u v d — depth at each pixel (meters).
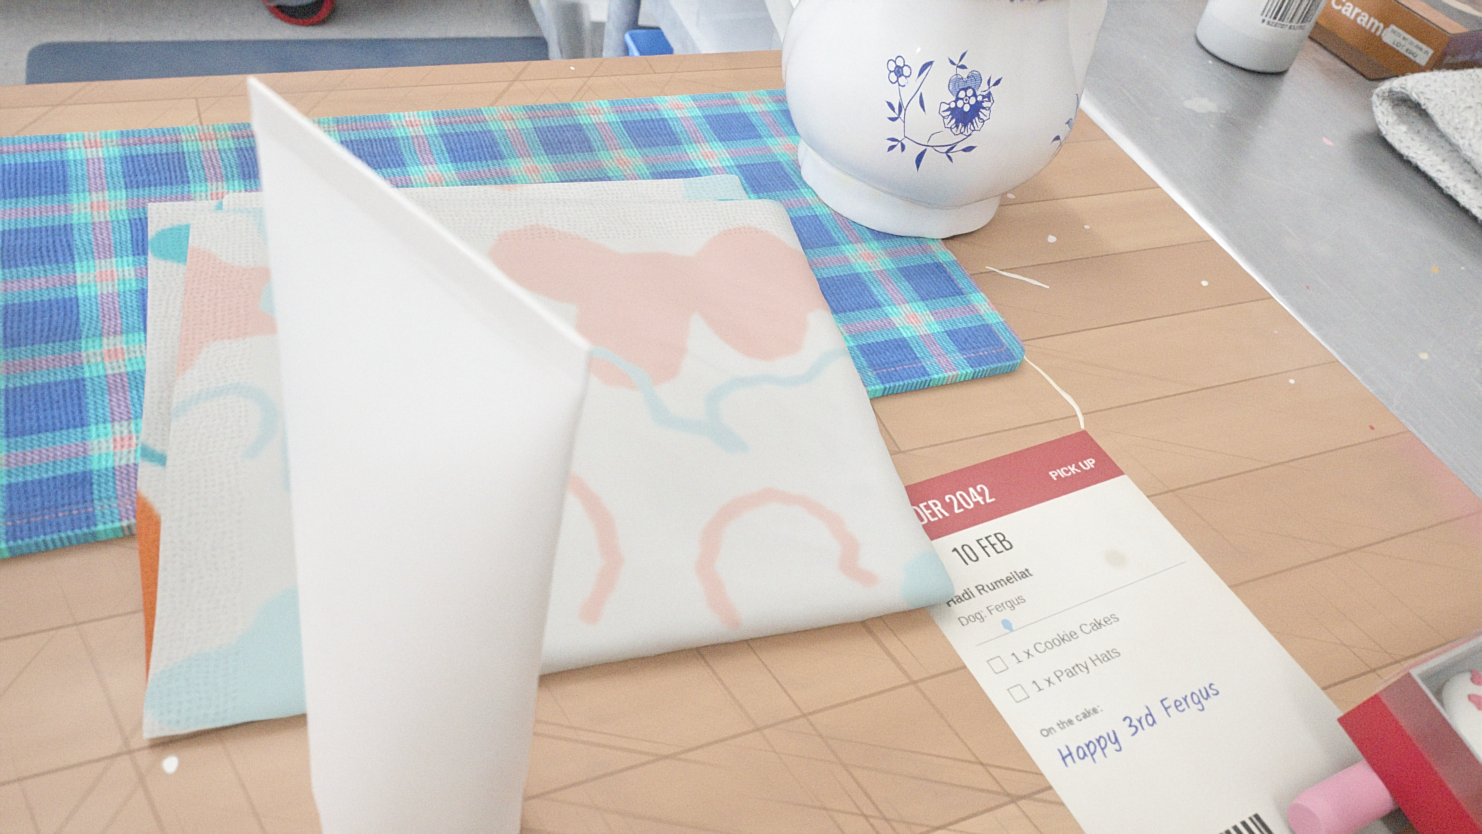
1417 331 0.484
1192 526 0.358
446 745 0.187
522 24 2.332
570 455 0.140
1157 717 0.306
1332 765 0.306
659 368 0.351
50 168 0.371
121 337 0.327
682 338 0.362
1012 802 0.281
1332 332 0.473
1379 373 0.458
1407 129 0.594
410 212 0.138
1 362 0.313
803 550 0.314
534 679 0.186
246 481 0.295
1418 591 0.356
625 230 0.395
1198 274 0.456
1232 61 0.629
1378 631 0.342
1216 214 0.521
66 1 2.098
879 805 0.275
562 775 0.266
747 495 0.328
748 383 0.354
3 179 0.364
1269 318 0.444
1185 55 0.630
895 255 0.421
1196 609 0.335
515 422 0.139
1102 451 0.375
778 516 0.324
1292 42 0.619
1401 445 0.405
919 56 0.378
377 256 0.147
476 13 2.330
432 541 0.158
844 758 0.282
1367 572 0.358
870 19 0.384
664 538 0.312
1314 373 0.425
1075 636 0.320
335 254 0.152
